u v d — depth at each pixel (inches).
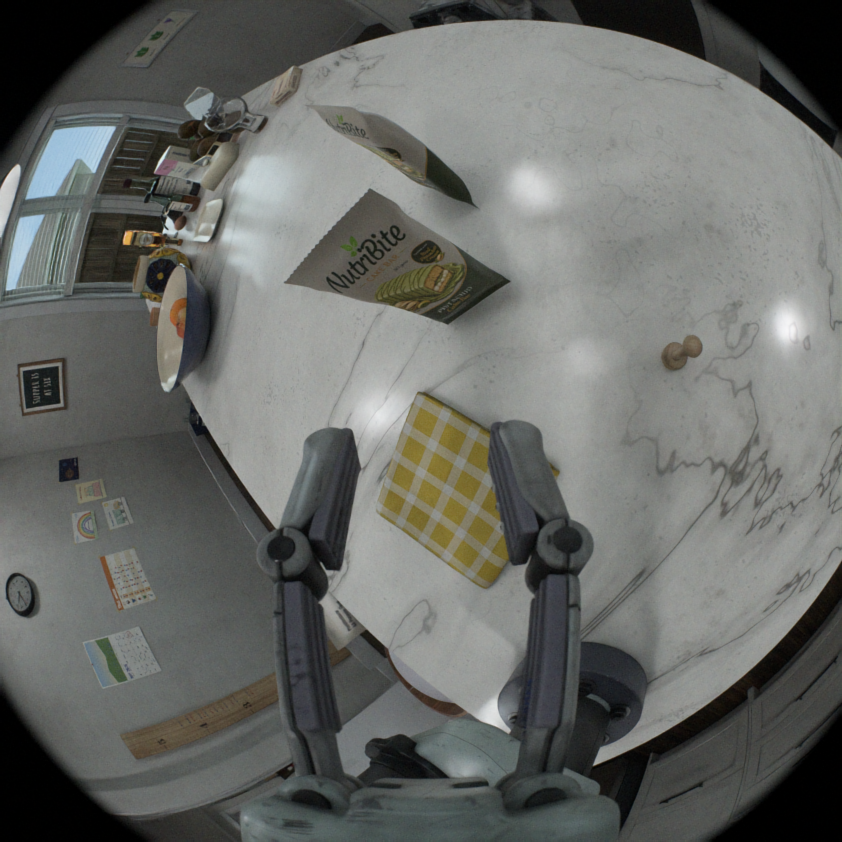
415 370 14.47
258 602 70.76
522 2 16.12
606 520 10.75
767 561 6.97
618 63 6.72
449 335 13.44
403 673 52.16
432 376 14.06
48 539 41.37
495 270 12.07
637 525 10.11
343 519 3.14
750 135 4.48
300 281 7.49
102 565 50.43
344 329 16.52
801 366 6.03
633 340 9.73
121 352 75.11
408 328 14.46
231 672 50.67
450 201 12.65
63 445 65.37
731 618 7.65
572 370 11.02
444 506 14.03
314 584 2.61
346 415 16.96
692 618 8.70
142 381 86.49
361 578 17.83
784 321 6.26
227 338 23.97
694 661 8.36
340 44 57.13
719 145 5.82
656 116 7.01
